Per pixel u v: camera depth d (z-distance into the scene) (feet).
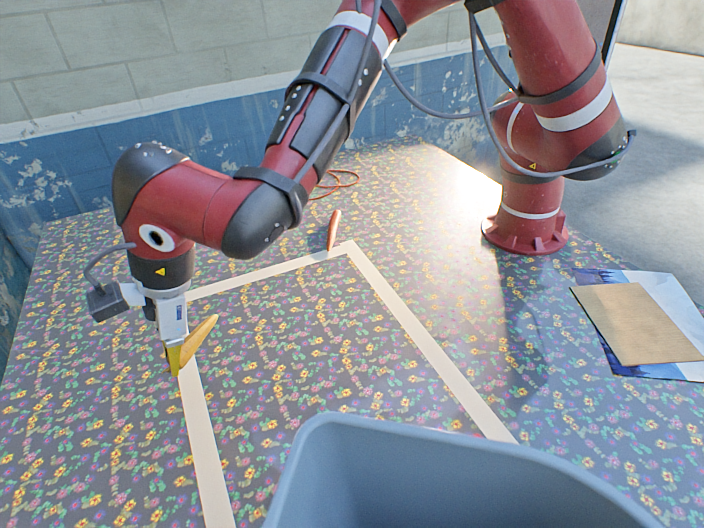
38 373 2.662
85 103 5.586
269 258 3.484
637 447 2.063
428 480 1.403
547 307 2.849
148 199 1.490
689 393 2.277
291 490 1.197
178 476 2.087
